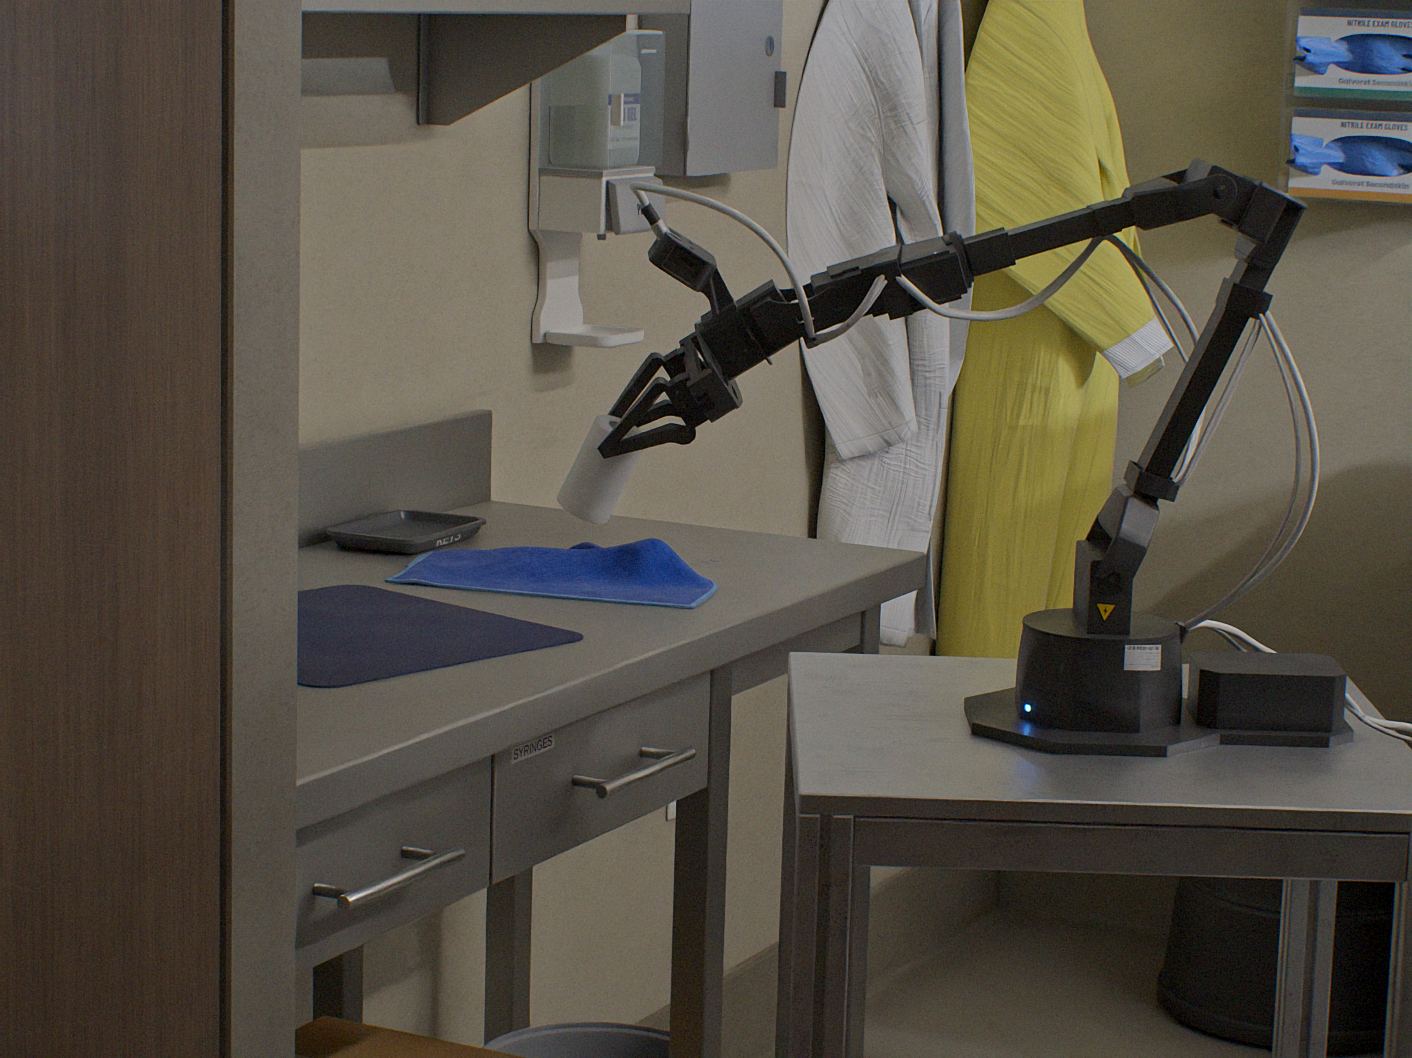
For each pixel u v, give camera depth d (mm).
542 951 3729
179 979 1885
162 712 1842
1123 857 2273
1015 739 2427
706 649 2800
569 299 3596
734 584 3018
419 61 3286
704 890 2936
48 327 1713
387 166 3259
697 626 2818
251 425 1951
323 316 3184
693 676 2785
